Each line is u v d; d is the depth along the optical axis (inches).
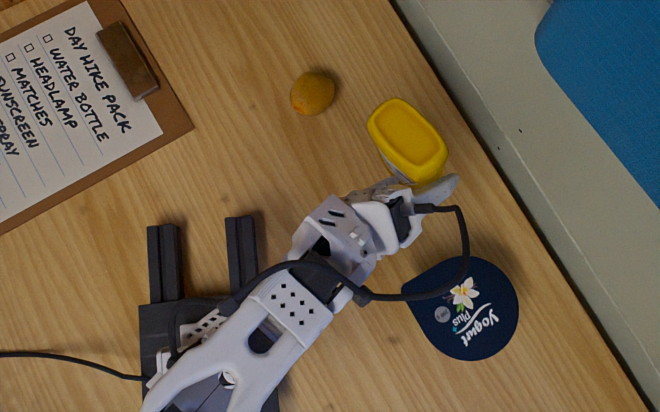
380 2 25.38
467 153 24.07
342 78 24.56
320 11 25.18
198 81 24.28
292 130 23.98
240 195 23.32
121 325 22.07
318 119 24.13
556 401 22.10
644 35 8.86
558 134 19.79
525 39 18.74
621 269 20.45
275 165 23.64
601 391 22.24
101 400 21.47
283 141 23.87
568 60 11.52
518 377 22.23
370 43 24.95
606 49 10.05
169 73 24.30
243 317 12.93
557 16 10.89
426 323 20.20
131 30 24.50
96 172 23.15
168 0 25.01
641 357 22.33
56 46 24.19
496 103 22.81
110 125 23.56
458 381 22.12
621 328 22.65
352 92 24.44
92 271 22.45
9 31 24.27
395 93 24.51
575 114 18.29
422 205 15.37
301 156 23.76
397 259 23.02
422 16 25.01
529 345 22.51
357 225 15.18
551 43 11.70
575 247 22.77
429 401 21.92
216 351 12.46
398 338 22.37
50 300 22.16
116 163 23.26
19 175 22.98
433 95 24.56
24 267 22.39
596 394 22.21
